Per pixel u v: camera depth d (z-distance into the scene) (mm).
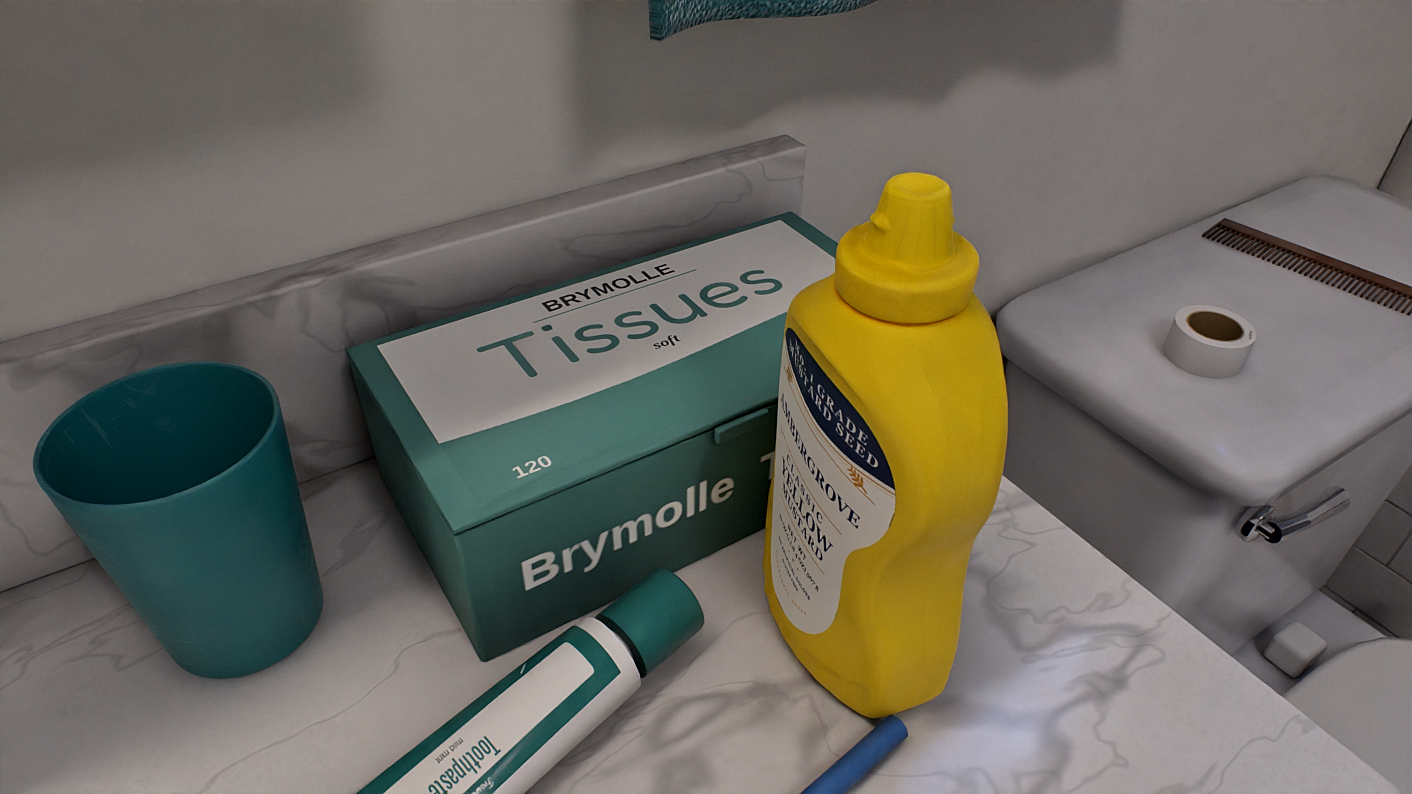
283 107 363
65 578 392
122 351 359
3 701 347
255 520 318
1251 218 801
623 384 377
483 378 378
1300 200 828
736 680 360
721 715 348
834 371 278
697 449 364
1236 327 635
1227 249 760
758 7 370
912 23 516
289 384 405
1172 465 602
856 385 270
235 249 382
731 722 346
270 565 333
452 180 418
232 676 355
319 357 406
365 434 440
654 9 339
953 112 573
